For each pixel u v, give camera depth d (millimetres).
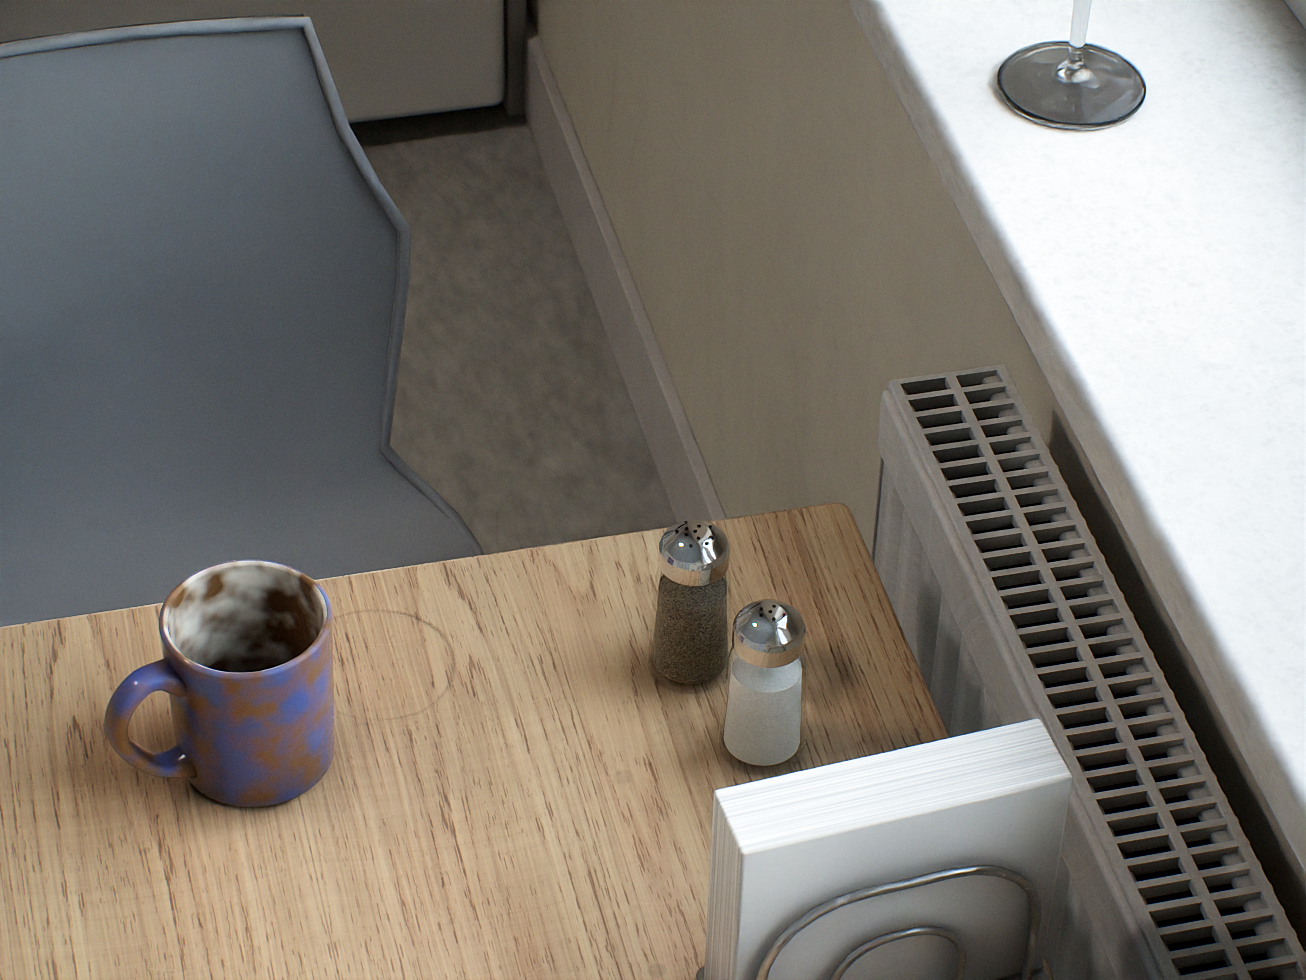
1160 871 1462
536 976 1410
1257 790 1529
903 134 1949
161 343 1969
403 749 1511
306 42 1865
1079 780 1492
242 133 1897
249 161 1908
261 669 1516
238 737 1444
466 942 1424
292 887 1445
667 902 1444
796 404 2309
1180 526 1328
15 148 1870
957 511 1630
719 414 2562
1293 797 1221
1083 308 1435
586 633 1572
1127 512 1356
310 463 2017
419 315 2935
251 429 2007
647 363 2755
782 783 1326
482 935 1427
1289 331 1426
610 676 1550
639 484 2768
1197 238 1476
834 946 1356
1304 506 1339
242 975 1407
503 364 2885
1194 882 1447
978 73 1572
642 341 2762
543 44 3085
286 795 1477
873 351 2086
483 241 3020
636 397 2824
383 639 1566
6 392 1954
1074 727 1529
